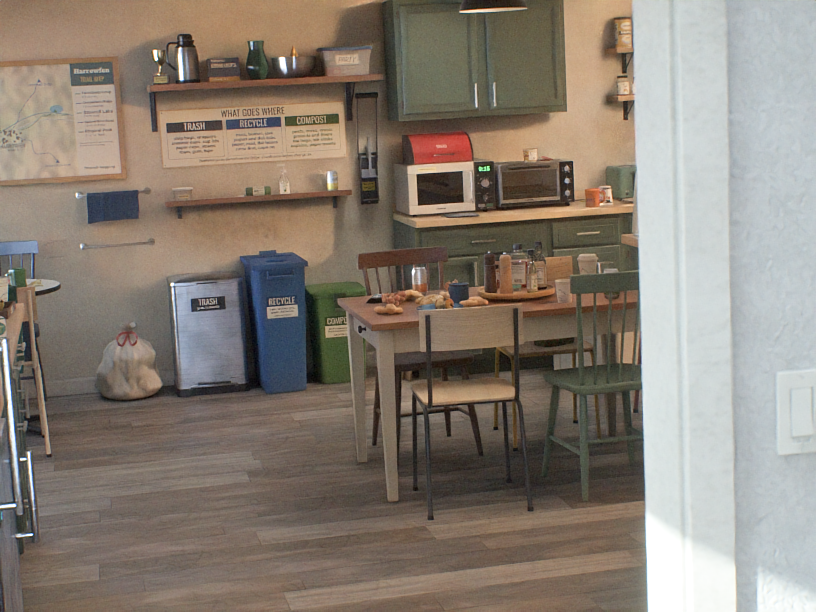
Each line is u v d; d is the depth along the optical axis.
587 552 5.232
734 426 1.967
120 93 8.268
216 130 8.428
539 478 6.213
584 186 8.964
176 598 4.974
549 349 6.670
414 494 6.069
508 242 8.284
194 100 8.386
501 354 8.386
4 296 5.664
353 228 8.687
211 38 8.361
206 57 8.369
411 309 6.136
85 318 8.418
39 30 8.152
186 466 6.707
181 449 7.029
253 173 8.515
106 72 8.241
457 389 5.919
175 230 8.462
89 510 6.079
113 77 8.253
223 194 8.494
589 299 6.163
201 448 7.029
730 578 1.977
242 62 8.416
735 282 1.939
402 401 7.828
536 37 8.447
